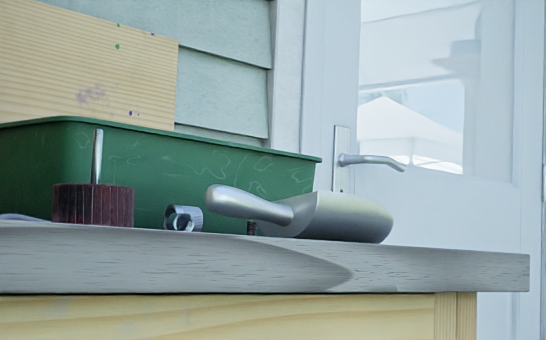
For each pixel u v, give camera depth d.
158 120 1.191
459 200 1.845
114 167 0.719
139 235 0.493
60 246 0.455
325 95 1.530
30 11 1.052
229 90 1.368
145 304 0.536
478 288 0.762
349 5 1.589
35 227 0.444
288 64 1.448
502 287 0.793
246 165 0.830
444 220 1.799
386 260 0.664
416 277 0.693
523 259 0.824
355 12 1.602
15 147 0.741
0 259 0.429
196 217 0.721
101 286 0.473
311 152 1.473
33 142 0.722
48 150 0.707
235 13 1.385
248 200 0.654
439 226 1.785
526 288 0.827
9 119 1.026
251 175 0.835
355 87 1.594
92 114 1.112
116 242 0.481
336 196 0.701
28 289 0.440
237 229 0.824
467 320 0.814
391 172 1.668
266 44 1.429
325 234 0.720
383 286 0.660
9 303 0.469
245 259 0.554
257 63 1.406
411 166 1.739
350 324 0.683
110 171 0.716
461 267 0.743
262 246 0.565
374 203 0.743
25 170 0.729
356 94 1.596
